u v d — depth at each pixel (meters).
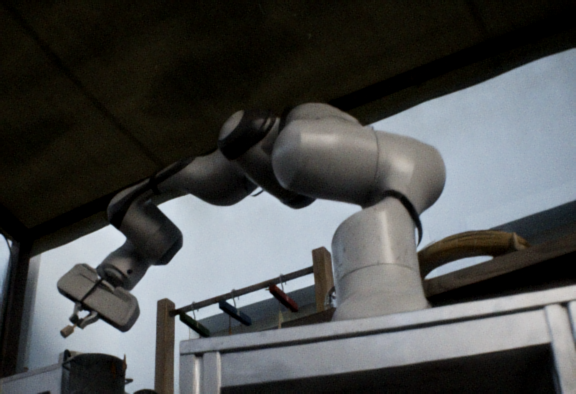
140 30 2.234
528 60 2.197
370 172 0.973
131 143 2.647
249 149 1.263
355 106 2.451
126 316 1.541
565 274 1.096
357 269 0.887
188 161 1.463
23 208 2.983
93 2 2.160
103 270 1.645
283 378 0.667
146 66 2.346
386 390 0.804
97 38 2.265
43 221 3.049
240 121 1.259
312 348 0.677
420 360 0.647
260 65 2.337
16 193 2.909
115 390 1.828
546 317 0.638
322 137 0.961
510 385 0.818
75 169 2.767
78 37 2.264
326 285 1.798
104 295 1.579
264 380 0.670
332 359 0.666
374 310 0.765
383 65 2.339
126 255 1.609
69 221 2.970
